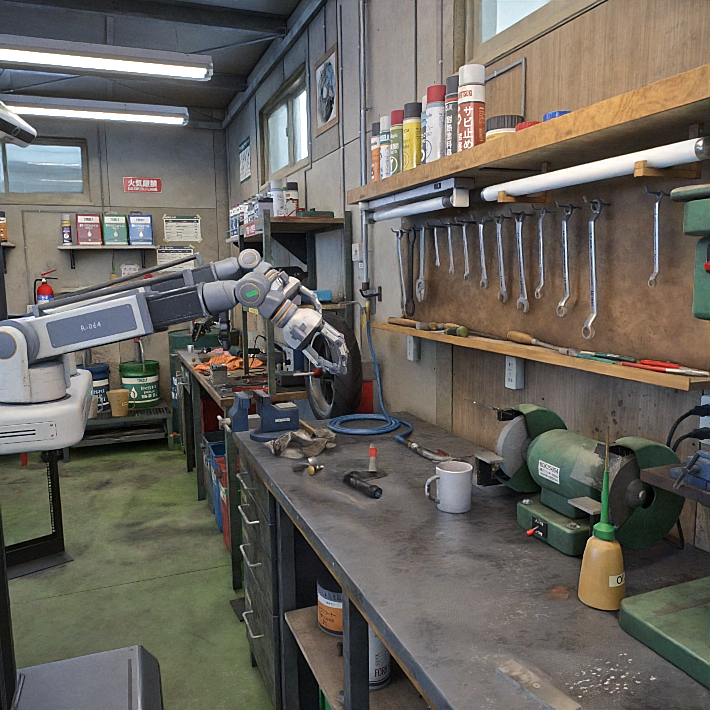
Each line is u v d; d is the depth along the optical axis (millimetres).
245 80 4480
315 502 1437
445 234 1947
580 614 956
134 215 5041
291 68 3448
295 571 1749
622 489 1071
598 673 816
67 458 4659
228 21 3355
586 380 1436
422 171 1647
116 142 5070
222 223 5443
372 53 2428
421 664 841
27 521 3553
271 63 3693
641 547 1075
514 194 1331
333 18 2799
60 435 1309
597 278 1352
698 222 803
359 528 1288
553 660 845
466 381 1930
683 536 1213
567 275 1387
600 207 1284
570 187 1412
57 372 1376
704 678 784
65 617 2549
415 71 2098
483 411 1850
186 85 4315
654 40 1203
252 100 4362
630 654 855
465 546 1196
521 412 1379
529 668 829
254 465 1804
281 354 3188
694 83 881
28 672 1779
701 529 1173
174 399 5102
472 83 1516
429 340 2140
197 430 3778
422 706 1330
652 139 1142
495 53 1677
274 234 3299
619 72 1289
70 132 4944
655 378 1072
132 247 5000
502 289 1639
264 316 1302
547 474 1210
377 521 1322
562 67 1445
